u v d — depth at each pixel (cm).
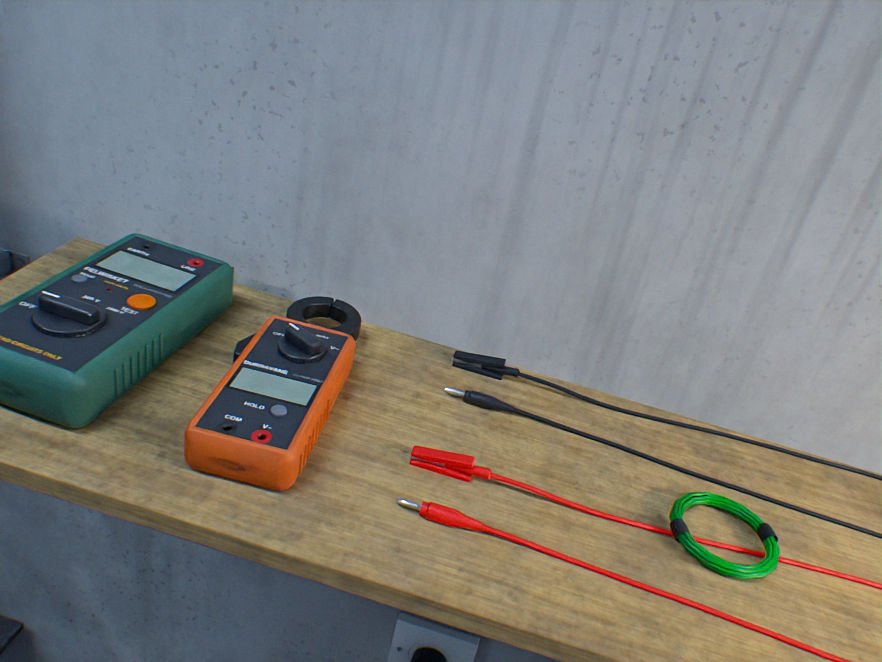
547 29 52.5
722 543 51.6
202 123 61.1
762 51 50.5
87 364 47.2
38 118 63.9
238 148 61.4
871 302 56.8
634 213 57.3
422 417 56.9
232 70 58.5
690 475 57.7
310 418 49.1
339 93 57.6
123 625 94.7
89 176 65.5
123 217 66.7
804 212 54.8
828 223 54.8
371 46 55.5
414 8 53.7
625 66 52.6
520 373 62.9
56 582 93.4
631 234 58.1
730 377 62.0
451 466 51.7
